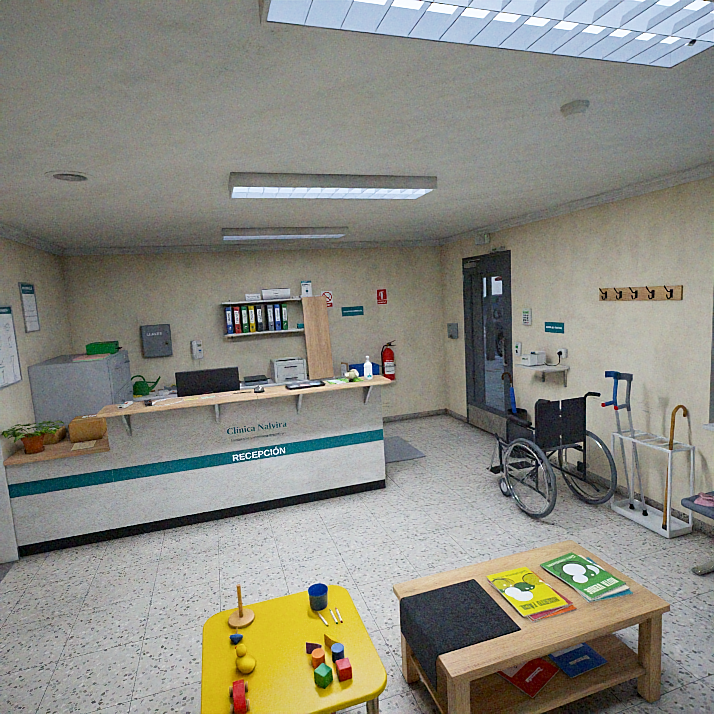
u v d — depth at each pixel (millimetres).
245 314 5412
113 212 3301
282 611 1882
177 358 5486
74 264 5073
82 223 3644
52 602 2835
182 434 3634
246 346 5712
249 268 5632
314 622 1807
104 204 3035
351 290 6044
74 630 2574
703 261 3015
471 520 3538
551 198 3752
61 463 3399
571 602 1905
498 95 1677
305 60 1351
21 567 3249
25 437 3376
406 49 1323
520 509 3666
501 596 1985
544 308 4492
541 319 4547
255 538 3458
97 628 2579
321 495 4044
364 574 2933
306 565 3070
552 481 3264
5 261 3632
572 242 4073
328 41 1258
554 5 1075
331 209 3670
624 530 3270
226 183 2685
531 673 1933
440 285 6420
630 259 3532
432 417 6488
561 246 4203
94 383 4015
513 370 5051
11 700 2130
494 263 5208
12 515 3343
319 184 2601
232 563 3144
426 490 4118
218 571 3060
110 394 4062
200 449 3686
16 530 3354
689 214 3073
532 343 4709
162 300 5375
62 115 1630
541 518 3506
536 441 3472
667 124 2104
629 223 3512
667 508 3116
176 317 5439
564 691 1848
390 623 2484
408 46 1308
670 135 2270
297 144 2081
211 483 3738
